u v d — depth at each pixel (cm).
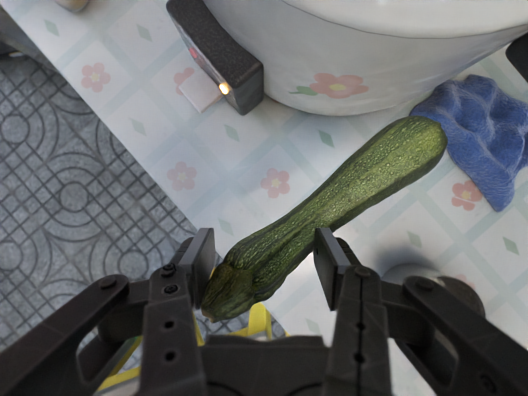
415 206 27.4
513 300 27.3
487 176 25.9
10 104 108.9
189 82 22.4
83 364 7.6
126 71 27.7
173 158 27.7
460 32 10.3
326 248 10.7
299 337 6.5
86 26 27.7
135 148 27.8
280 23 12.2
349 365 5.0
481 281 27.3
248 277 11.2
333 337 5.7
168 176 27.7
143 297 8.4
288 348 6.1
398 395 27.5
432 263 27.4
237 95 18.8
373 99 18.0
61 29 27.8
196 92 22.4
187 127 27.7
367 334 5.7
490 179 25.8
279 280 12.6
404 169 13.8
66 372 6.3
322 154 27.5
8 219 109.3
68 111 108.6
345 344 5.5
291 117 27.5
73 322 6.8
